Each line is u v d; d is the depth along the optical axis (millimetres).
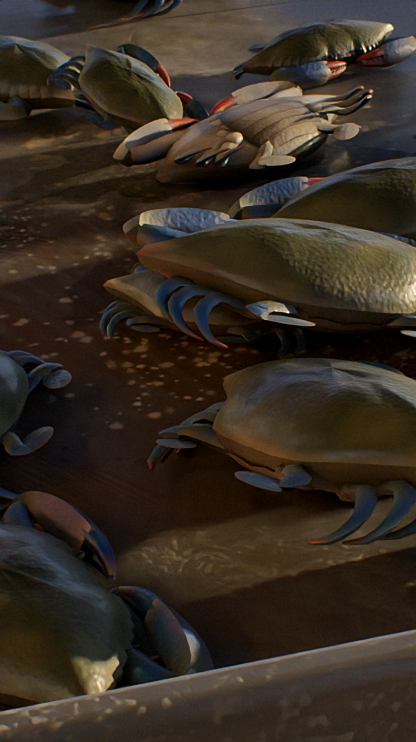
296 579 581
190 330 665
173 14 1190
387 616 560
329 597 572
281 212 800
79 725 364
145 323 739
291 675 374
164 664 544
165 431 623
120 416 689
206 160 852
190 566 593
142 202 888
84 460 660
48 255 836
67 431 681
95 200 895
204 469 648
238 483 638
